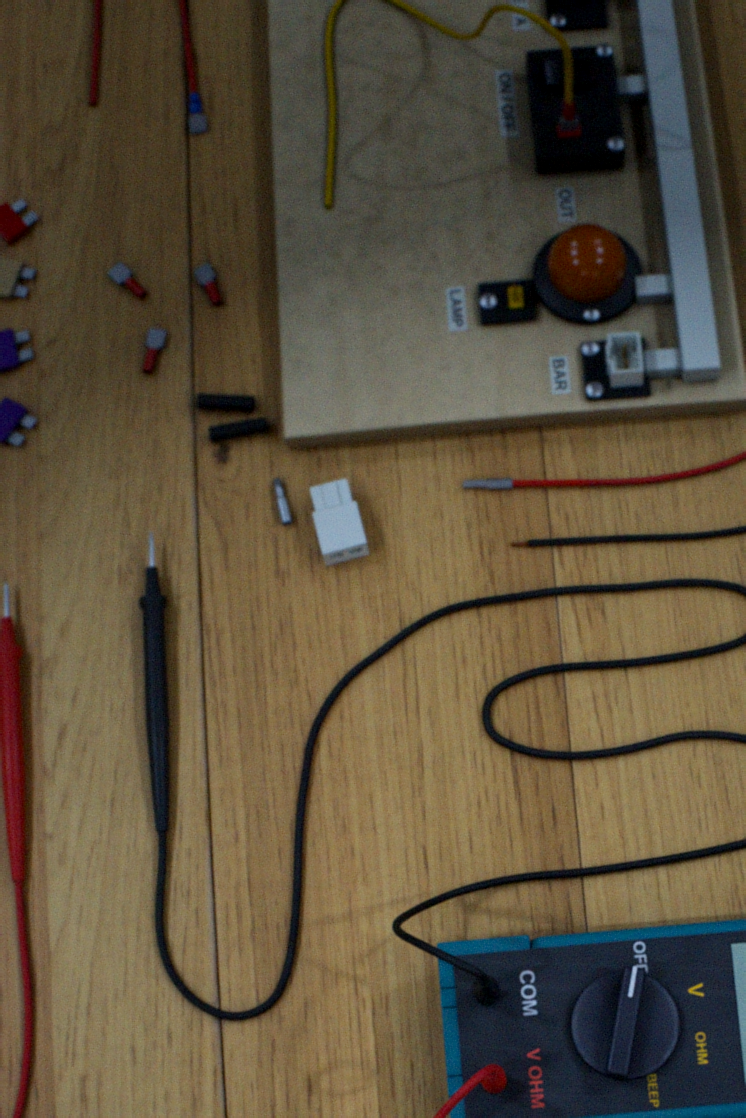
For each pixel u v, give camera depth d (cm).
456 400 86.8
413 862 84.4
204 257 89.5
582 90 87.9
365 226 88.4
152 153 90.5
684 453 87.7
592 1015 79.1
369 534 87.0
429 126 89.3
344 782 85.0
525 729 85.4
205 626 86.2
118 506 87.2
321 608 86.4
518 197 88.7
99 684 85.8
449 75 89.9
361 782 85.0
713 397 86.9
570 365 87.1
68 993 83.4
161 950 83.4
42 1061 82.9
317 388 86.9
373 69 89.9
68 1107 82.6
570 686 85.8
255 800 84.9
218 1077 82.9
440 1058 83.0
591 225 85.6
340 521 85.7
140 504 87.3
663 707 85.6
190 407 88.2
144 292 88.7
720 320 87.5
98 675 85.9
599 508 87.2
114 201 90.0
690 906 84.1
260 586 86.6
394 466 87.5
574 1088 79.1
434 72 89.9
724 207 89.9
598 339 87.4
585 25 90.0
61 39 91.7
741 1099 79.0
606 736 85.4
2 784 84.4
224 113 90.9
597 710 85.6
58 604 86.4
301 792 84.6
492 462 87.6
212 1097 82.7
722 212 88.5
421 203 88.6
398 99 89.6
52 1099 82.7
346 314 87.6
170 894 84.2
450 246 88.2
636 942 80.1
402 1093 82.7
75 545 86.9
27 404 88.2
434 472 87.5
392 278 87.9
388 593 86.5
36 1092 82.7
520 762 85.2
